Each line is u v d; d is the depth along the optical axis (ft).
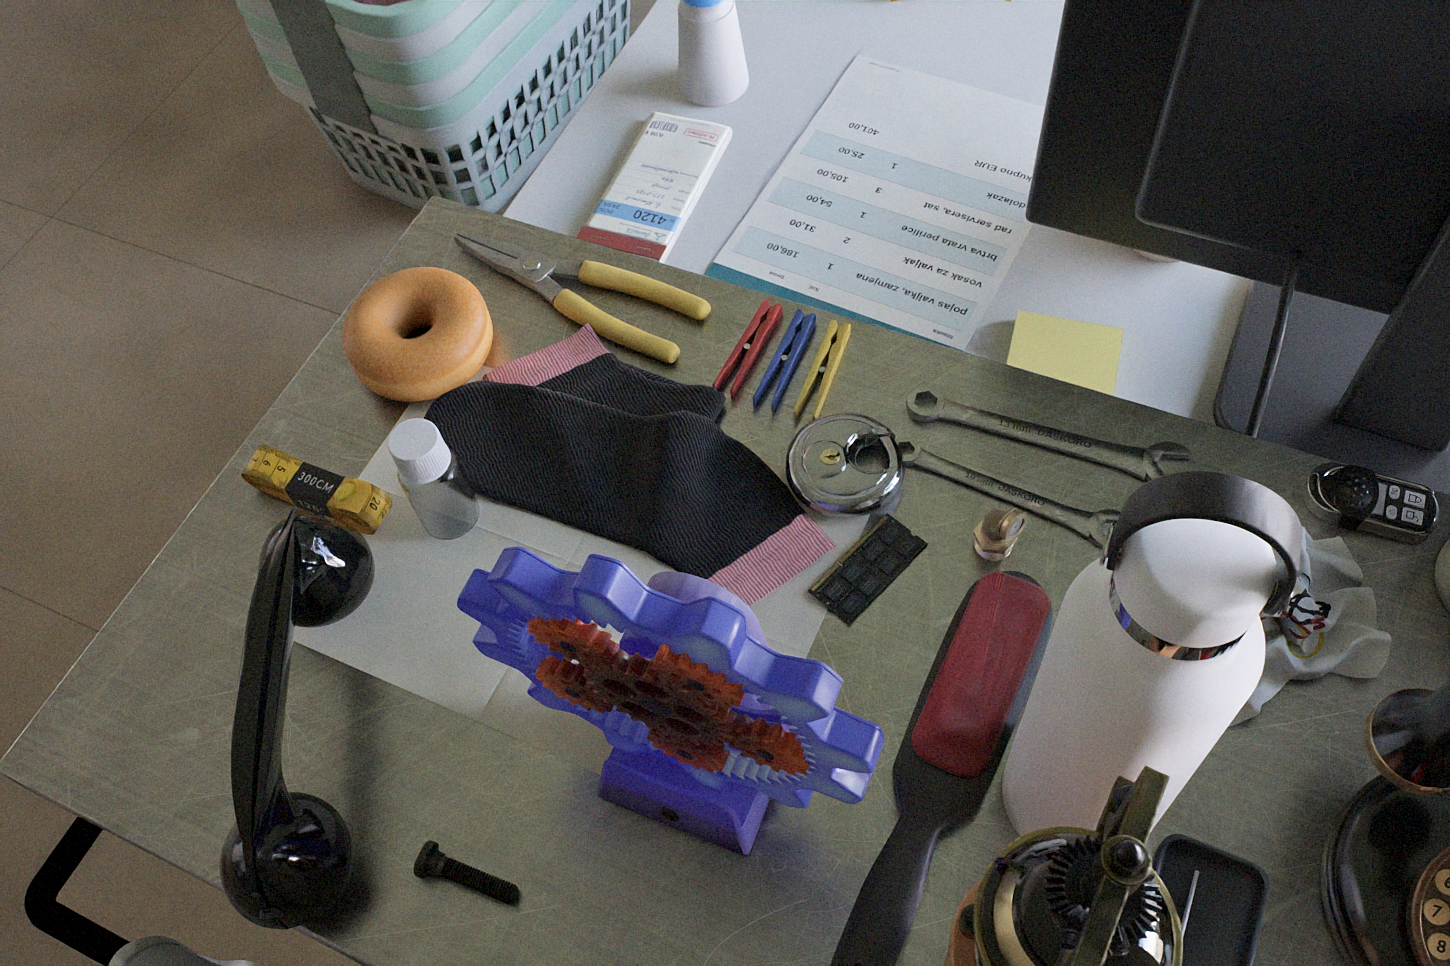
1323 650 2.099
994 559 2.251
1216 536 1.334
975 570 2.250
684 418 2.382
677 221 3.241
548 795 2.091
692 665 1.552
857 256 3.159
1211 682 1.416
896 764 2.023
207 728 2.213
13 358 6.506
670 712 1.719
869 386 2.493
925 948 1.907
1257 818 1.970
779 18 3.699
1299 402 2.763
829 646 2.194
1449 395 2.521
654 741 1.875
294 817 1.925
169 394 6.280
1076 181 2.678
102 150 7.347
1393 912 1.811
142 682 2.274
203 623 2.330
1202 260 2.702
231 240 6.842
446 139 6.043
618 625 1.540
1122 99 2.463
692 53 3.391
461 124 6.010
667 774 2.008
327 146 7.193
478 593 1.706
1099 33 2.367
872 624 2.210
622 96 3.571
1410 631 2.116
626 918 1.971
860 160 3.344
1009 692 2.050
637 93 3.572
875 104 3.457
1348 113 2.195
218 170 7.162
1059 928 1.141
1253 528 1.219
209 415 6.183
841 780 1.712
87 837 2.317
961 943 1.443
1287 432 2.724
